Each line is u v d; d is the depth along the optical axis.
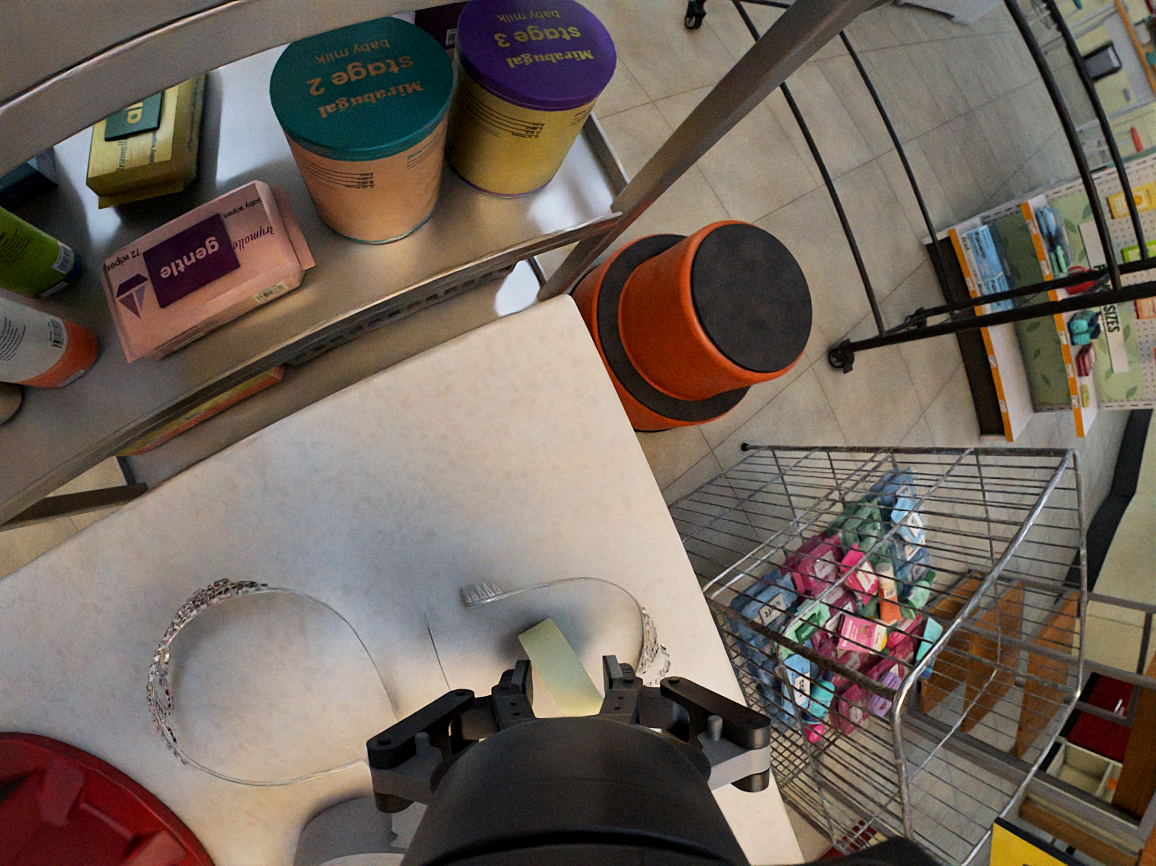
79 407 0.320
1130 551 1.757
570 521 0.251
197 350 0.357
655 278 0.747
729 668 0.284
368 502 0.221
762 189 1.225
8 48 0.051
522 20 0.282
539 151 0.361
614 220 0.459
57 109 0.072
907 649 0.709
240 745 0.196
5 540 0.662
